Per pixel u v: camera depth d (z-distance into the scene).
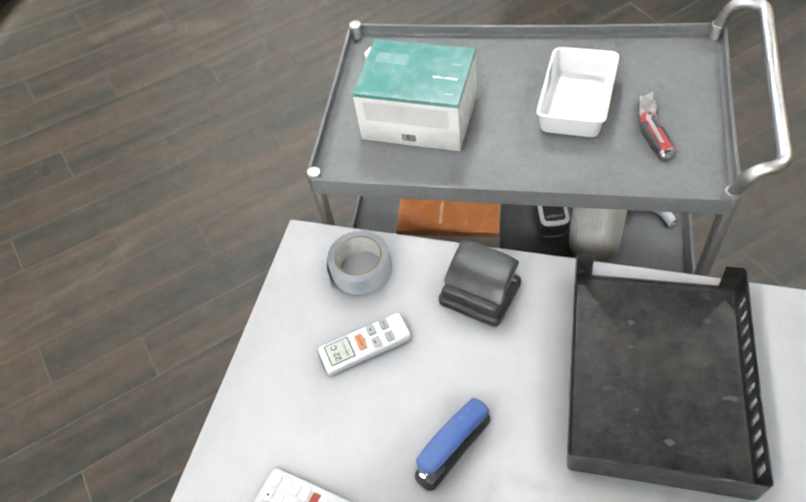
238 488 1.173
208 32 3.126
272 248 2.453
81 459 2.106
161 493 2.025
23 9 3.313
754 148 2.479
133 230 2.558
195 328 2.307
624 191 1.361
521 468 1.144
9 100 2.991
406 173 1.442
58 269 2.494
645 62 1.542
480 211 1.636
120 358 2.275
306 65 2.954
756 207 2.347
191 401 2.167
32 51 3.150
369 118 1.451
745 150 2.478
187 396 2.177
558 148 1.436
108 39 3.156
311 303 1.353
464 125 1.456
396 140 1.481
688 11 2.884
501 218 1.795
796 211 2.324
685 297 1.278
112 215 2.605
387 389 1.240
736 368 1.198
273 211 2.544
